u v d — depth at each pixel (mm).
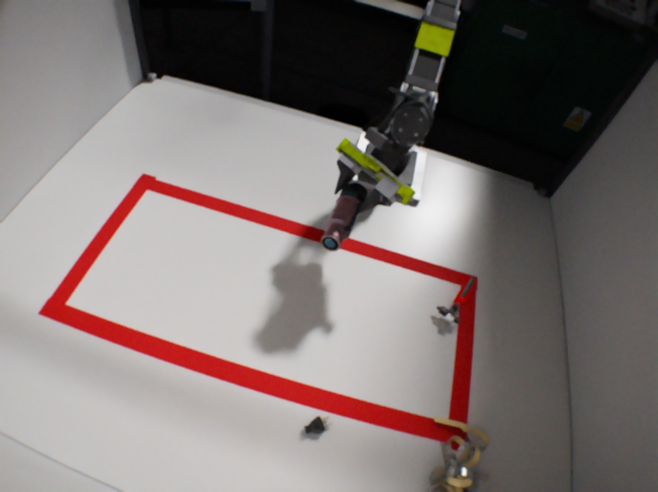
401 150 749
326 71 2893
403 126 684
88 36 894
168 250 833
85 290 749
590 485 602
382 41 3338
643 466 507
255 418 660
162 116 1089
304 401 689
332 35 3268
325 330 778
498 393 745
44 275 752
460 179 1109
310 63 2931
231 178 983
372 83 2884
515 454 675
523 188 1131
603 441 615
